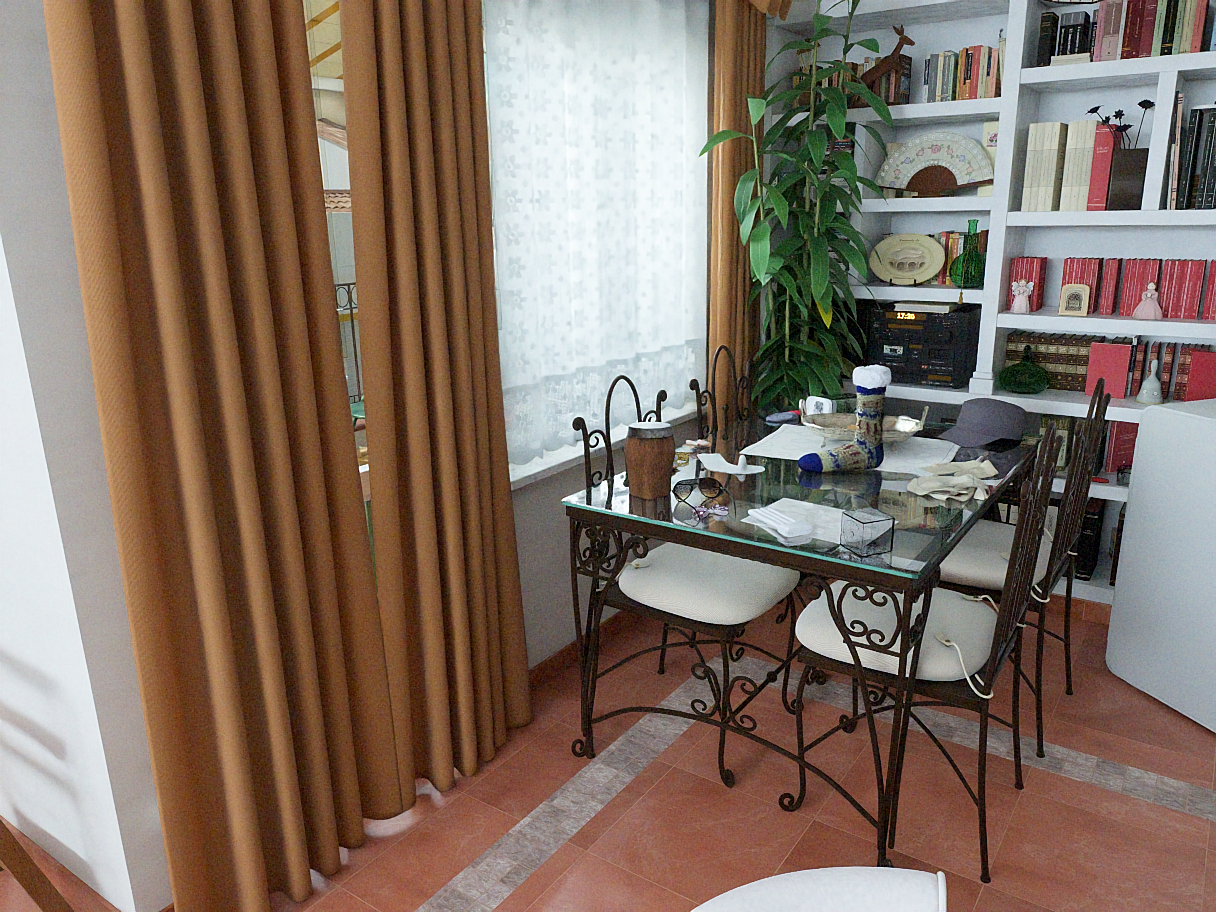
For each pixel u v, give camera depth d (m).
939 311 3.278
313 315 1.840
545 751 2.520
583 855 2.115
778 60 3.468
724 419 3.036
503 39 2.296
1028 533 1.899
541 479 2.622
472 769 2.376
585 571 2.310
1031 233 3.391
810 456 2.459
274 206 1.705
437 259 2.030
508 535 2.424
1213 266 2.899
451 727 2.384
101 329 1.484
